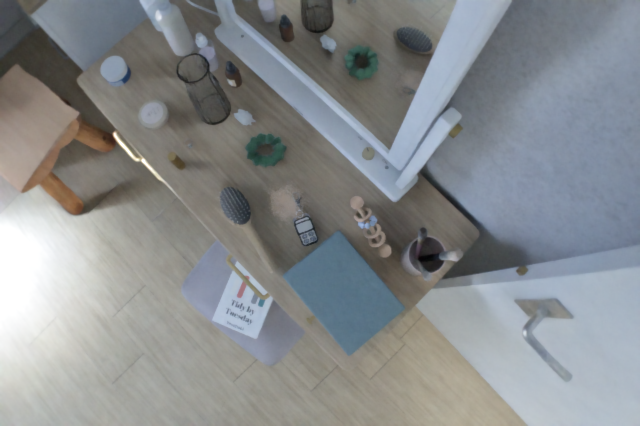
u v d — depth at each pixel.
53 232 1.723
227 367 1.618
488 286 0.823
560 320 0.649
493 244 1.007
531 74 0.514
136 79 1.048
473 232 0.968
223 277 1.246
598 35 0.391
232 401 1.592
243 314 1.201
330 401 1.591
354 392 1.597
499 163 0.732
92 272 1.690
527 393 1.184
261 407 1.588
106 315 1.656
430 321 1.635
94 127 1.645
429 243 0.929
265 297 1.013
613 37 0.378
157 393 1.597
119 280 1.683
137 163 1.778
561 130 0.544
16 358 1.617
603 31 0.383
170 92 1.040
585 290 0.520
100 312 1.658
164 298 1.670
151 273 1.689
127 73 1.029
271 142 0.991
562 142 0.560
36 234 1.721
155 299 1.669
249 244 0.966
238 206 0.963
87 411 1.579
